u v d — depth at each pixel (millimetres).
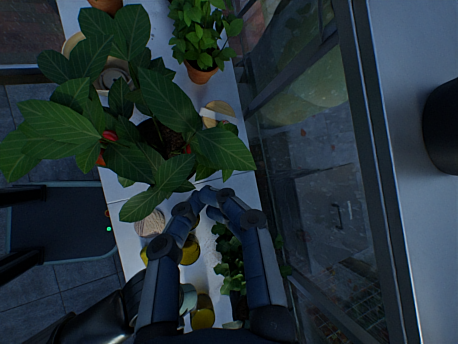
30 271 1099
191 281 575
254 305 72
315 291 504
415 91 115
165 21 561
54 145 139
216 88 608
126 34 206
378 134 100
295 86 617
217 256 602
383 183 103
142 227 519
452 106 103
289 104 719
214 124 562
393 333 117
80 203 964
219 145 195
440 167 119
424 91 118
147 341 73
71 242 950
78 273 1172
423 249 116
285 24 543
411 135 114
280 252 1457
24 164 141
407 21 114
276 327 64
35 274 1106
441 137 108
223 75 617
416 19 117
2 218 1063
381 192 106
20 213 889
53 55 165
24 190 806
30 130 138
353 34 102
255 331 66
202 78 531
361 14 96
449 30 128
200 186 588
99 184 994
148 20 215
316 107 694
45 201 919
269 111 835
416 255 114
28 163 140
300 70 371
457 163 108
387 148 98
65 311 1152
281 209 1013
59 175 1149
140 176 215
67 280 1154
